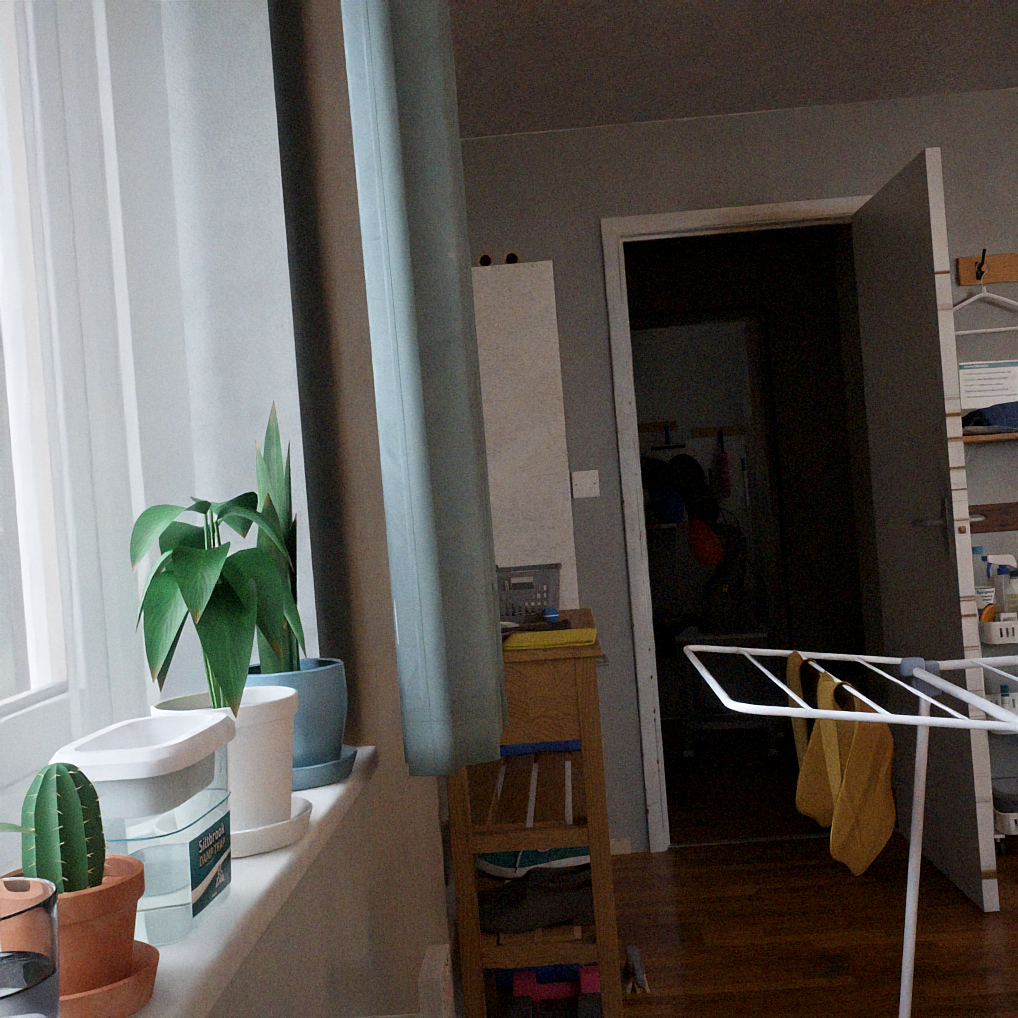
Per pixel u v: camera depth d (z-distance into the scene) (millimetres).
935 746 3571
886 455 3839
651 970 3063
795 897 3514
